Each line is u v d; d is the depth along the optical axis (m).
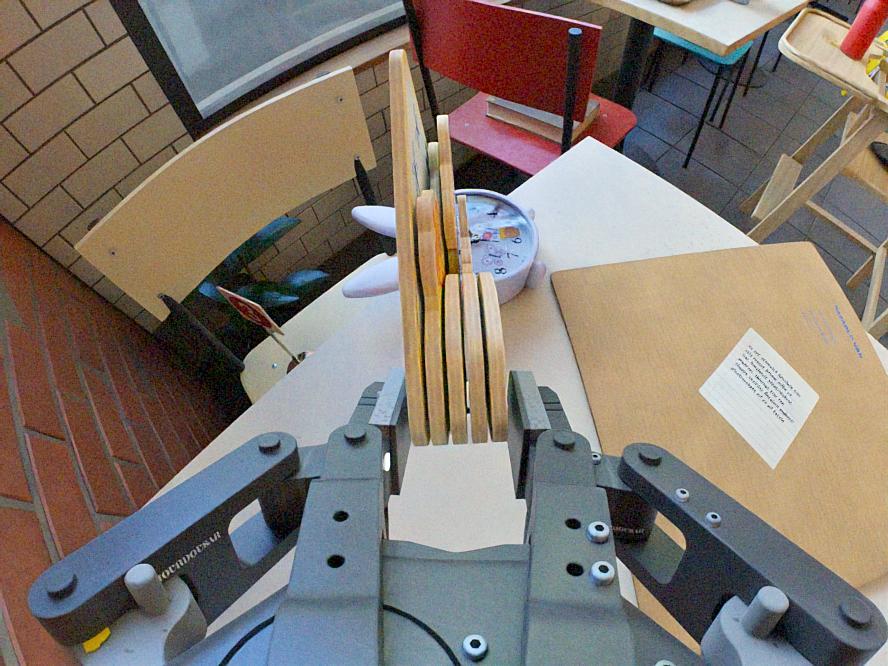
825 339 0.318
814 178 0.732
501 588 0.054
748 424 0.291
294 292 0.930
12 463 0.289
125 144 0.644
